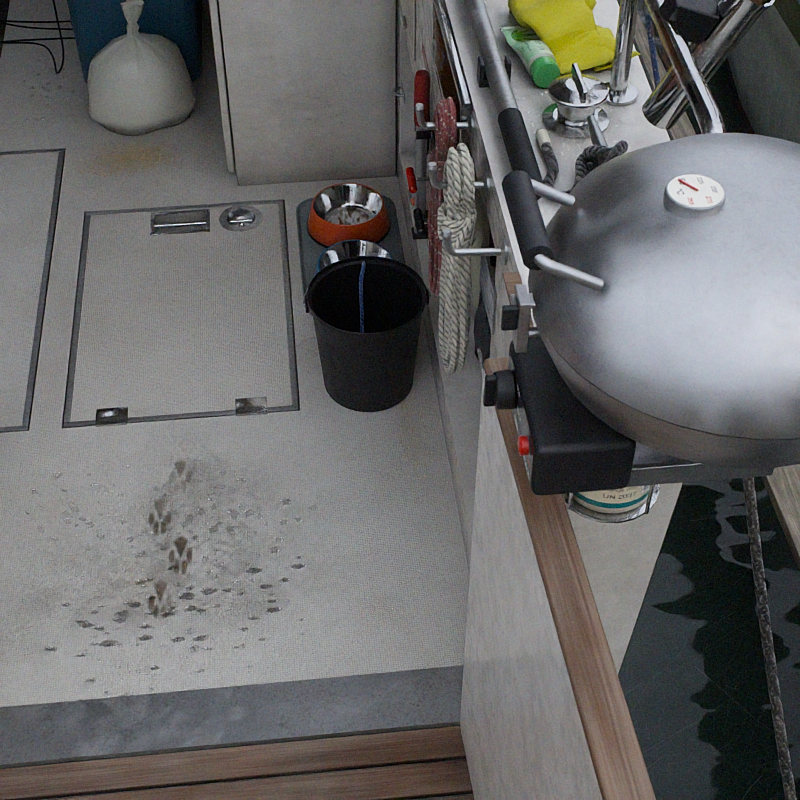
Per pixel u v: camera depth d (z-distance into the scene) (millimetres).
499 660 1518
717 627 2666
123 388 2516
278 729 1988
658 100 1619
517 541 1326
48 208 2925
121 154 3075
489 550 1511
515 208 1029
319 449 2403
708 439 1001
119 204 2936
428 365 2563
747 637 2649
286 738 1980
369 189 2877
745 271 985
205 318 2661
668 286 992
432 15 2025
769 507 2895
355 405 2457
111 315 2667
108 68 3031
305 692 2035
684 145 1106
